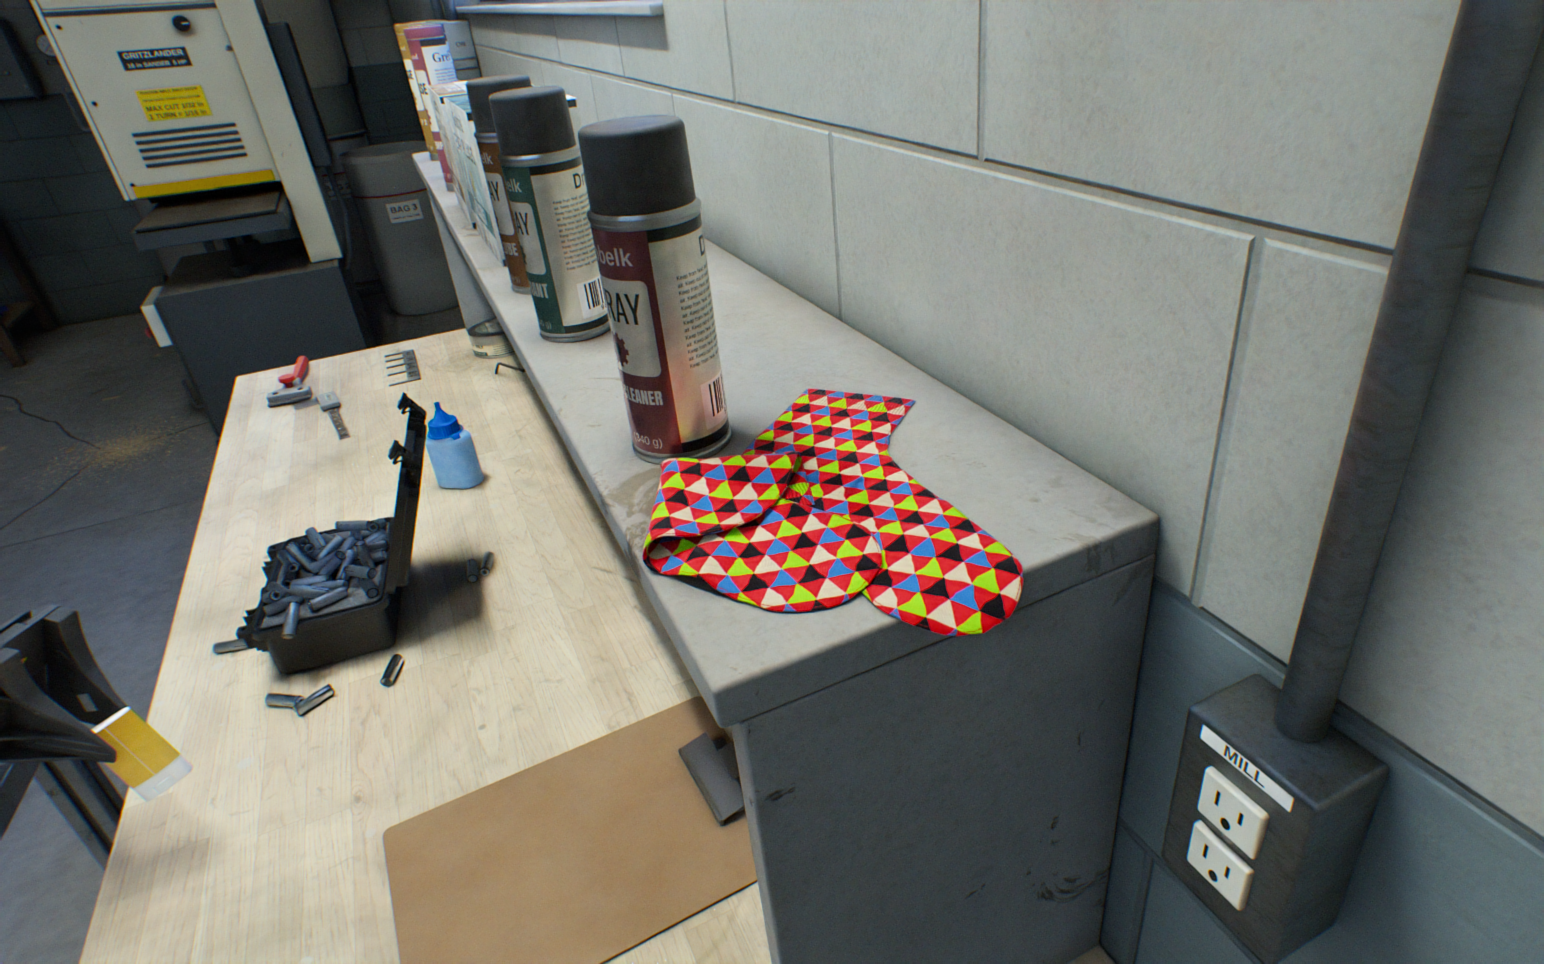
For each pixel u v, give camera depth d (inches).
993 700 18.59
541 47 63.70
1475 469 12.68
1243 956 20.42
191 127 125.40
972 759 19.15
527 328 31.80
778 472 20.39
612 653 39.06
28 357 188.87
